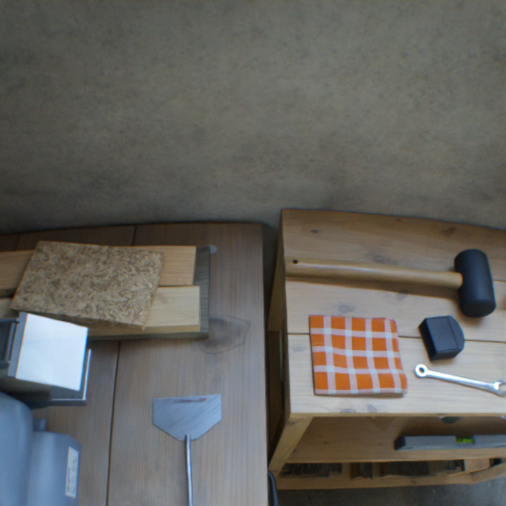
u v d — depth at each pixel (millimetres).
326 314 613
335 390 571
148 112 480
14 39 377
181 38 389
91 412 575
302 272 610
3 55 391
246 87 452
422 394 586
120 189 612
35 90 431
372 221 670
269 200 653
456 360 604
